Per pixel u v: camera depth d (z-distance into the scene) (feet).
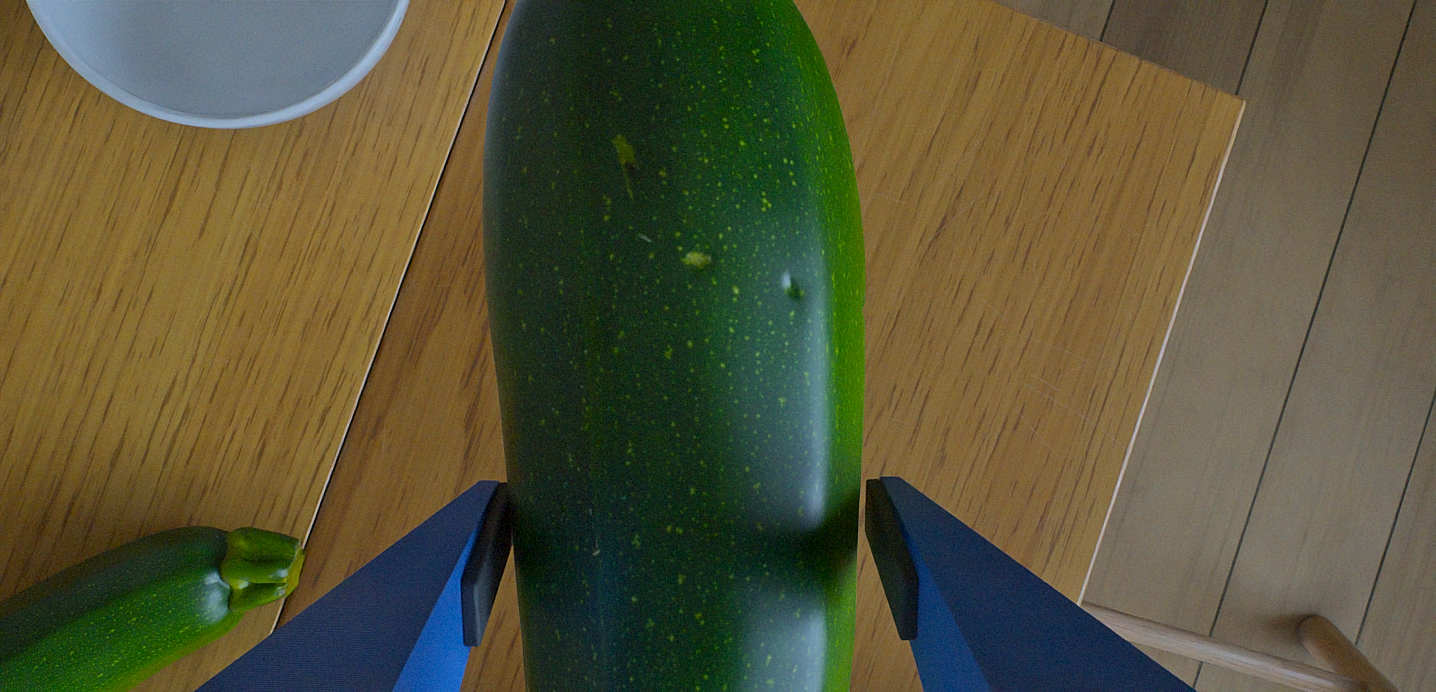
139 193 1.217
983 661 0.394
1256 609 3.937
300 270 1.234
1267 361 3.954
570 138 0.509
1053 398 1.320
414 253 1.250
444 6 1.254
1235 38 3.959
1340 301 3.986
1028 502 1.315
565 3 0.528
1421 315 4.017
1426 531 4.007
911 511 0.541
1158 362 1.335
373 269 1.242
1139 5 3.924
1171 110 1.340
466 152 1.254
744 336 0.501
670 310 0.496
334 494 1.234
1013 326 1.316
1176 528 3.911
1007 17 1.321
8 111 1.205
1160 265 1.336
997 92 1.318
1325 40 3.994
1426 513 4.008
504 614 1.251
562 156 0.510
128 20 1.140
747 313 0.502
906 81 1.307
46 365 1.205
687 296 0.496
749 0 0.531
